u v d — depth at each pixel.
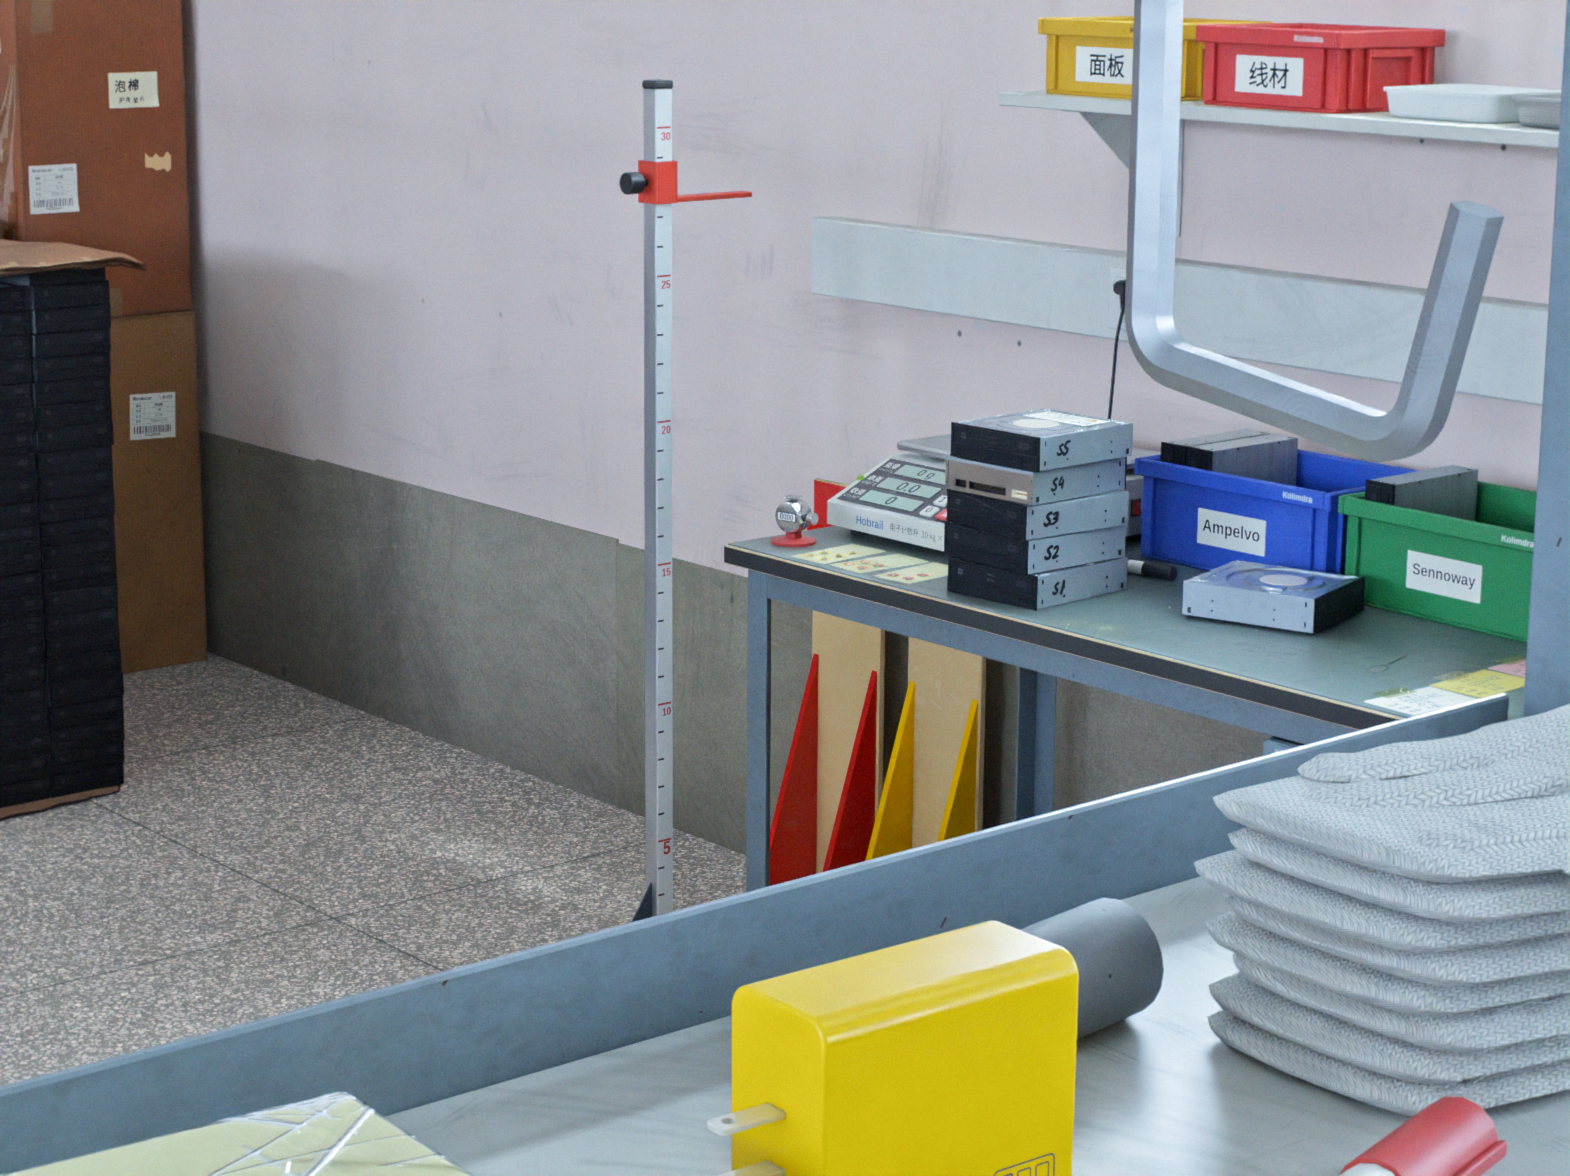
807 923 0.769
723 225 4.851
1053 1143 0.632
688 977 0.746
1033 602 3.532
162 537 6.200
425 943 4.586
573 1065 0.721
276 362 6.006
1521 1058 0.694
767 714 3.974
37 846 5.044
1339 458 3.825
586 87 5.082
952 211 4.433
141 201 6.037
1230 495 3.708
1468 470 3.631
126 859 4.979
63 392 5.168
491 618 5.524
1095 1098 0.703
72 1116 0.636
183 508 6.219
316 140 5.773
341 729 5.789
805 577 3.781
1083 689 4.354
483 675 5.572
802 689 4.854
